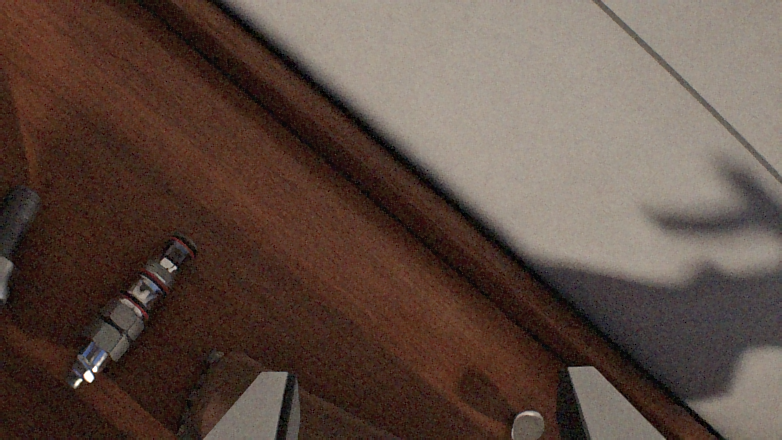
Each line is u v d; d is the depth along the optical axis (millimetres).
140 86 572
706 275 493
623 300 565
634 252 518
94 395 520
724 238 459
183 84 582
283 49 571
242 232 574
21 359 510
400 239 610
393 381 585
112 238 544
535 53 438
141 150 563
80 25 567
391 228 609
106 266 539
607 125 447
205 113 583
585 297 590
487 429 600
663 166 445
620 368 605
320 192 598
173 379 538
